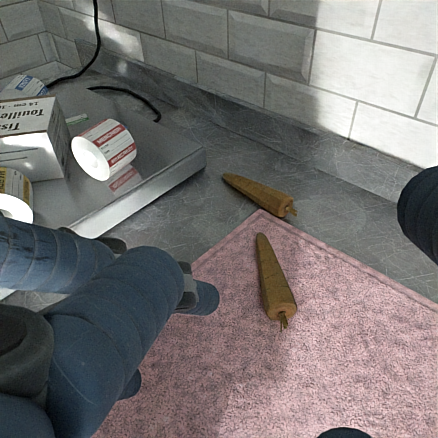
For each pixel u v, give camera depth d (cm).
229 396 33.4
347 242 46.9
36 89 59.8
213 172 58.1
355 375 34.5
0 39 90.7
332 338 37.2
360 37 45.1
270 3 50.7
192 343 37.2
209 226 49.6
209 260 44.8
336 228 48.7
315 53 50.1
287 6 49.3
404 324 38.0
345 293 40.9
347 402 32.8
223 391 33.7
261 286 40.0
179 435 31.2
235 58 59.8
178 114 71.7
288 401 33.0
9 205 40.4
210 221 50.2
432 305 39.6
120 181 50.2
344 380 34.1
